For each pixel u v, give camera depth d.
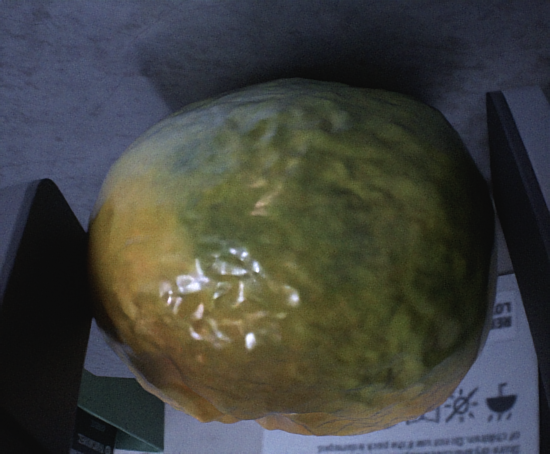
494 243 0.097
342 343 0.084
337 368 0.085
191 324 0.086
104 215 0.096
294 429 0.107
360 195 0.084
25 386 0.086
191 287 0.084
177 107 0.122
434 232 0.086
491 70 0.106
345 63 0.108
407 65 0.107
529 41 0.099
